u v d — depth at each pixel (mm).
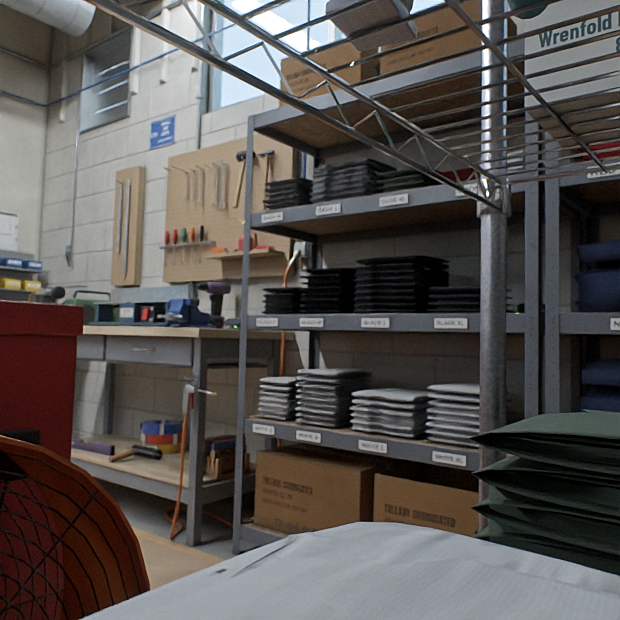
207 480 2574
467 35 1995
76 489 893
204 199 3306
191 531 2456
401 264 2045
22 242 4442
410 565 205
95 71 4332
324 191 2276
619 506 374
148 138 3770
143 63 3793
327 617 163
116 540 905
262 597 178
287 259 2896
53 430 1141
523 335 2200
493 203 649
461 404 1892
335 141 2748
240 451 2399
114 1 277
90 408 3967
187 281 3440
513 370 2236
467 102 2261
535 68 463
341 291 2246
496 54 363
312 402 2265
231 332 2575
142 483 2693
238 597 180
